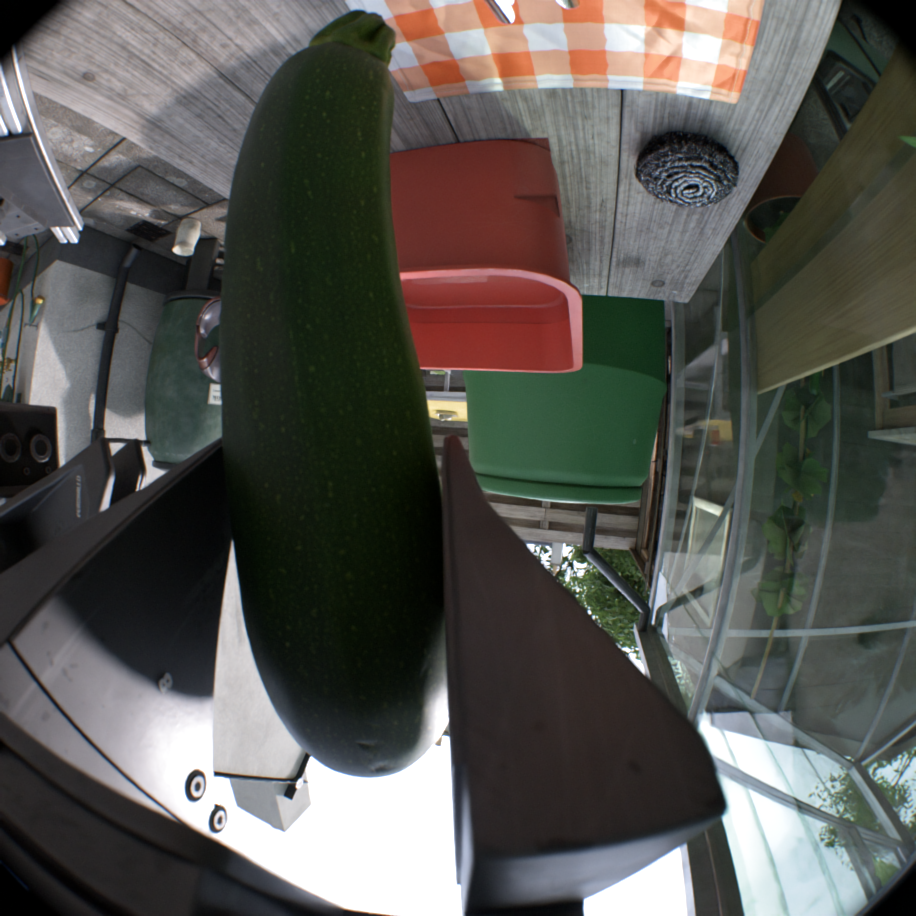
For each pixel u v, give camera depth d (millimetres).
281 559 71
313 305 68
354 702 72
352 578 71
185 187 1260
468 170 286
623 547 4871
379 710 74
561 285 278
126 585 54
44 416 130
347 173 68
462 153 289
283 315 67
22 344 1334
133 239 1608
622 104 222
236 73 185
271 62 182
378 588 73
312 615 70
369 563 73
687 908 253
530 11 146
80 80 120
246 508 73
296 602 71
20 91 79
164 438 1748
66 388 1453
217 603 82
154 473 2088
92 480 91
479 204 280
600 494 826
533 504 5286
